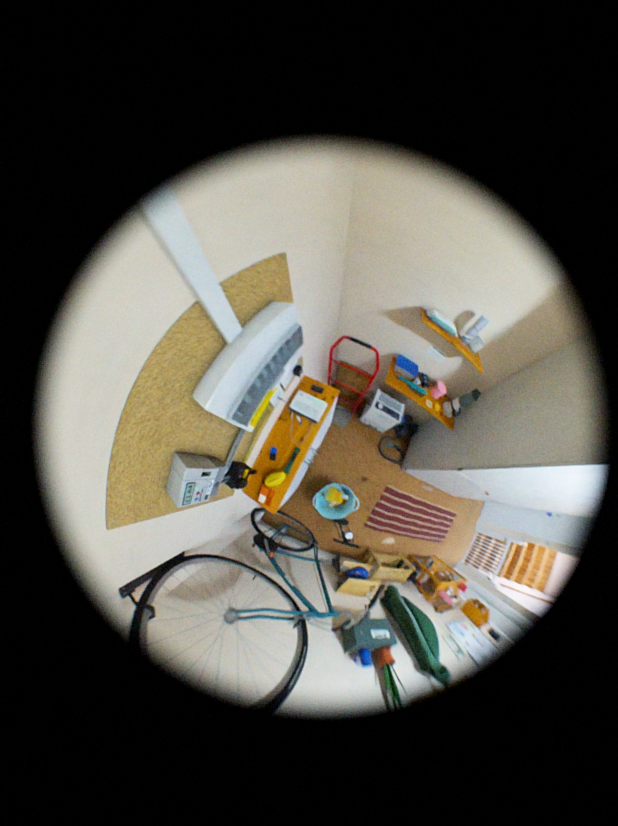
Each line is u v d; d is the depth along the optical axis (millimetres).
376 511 1569
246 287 202
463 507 1467
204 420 323
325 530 1524
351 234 254
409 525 1488
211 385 245
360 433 1796
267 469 815
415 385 896
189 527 322
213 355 256
